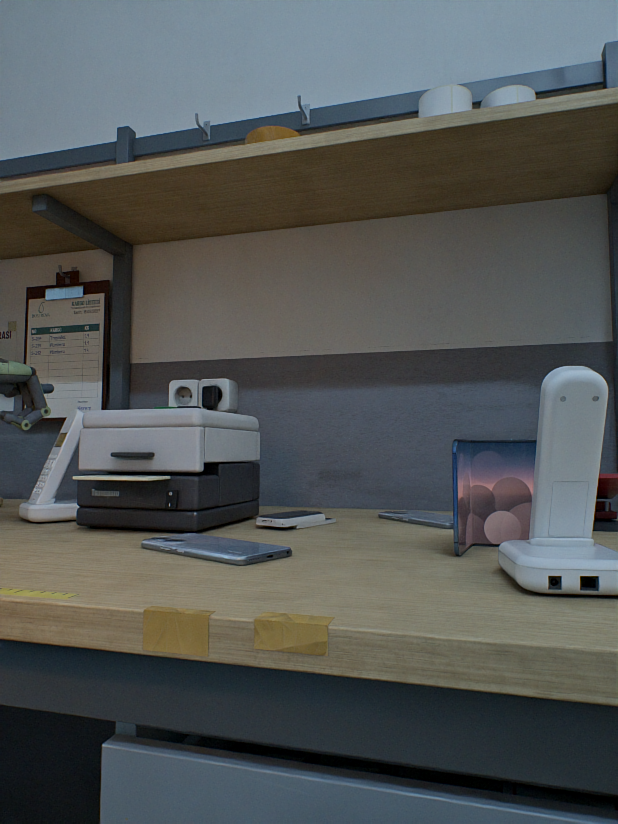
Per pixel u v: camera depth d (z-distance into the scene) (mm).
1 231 1197
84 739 1235
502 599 421
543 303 1047
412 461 1090
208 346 1223
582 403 450
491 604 407
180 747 416
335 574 506
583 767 338
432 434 1083
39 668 443
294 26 1223
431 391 1089
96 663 430
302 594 435
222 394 1157
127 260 1255
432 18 1142
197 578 489
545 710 345
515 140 845
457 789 364
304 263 1178
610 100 756
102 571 517
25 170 1360
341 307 1150
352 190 1007
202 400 1141
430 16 1144
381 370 1118
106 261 1308
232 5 1268
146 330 1267
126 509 781
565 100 772
